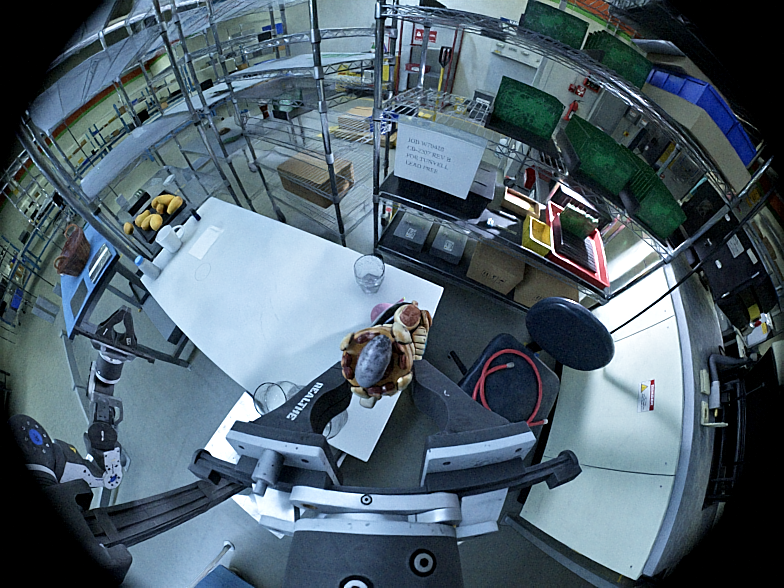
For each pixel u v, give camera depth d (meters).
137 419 0.815
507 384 0.748
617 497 0.311
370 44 2.713
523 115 0.539
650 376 0.466
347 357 0.108
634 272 0.732
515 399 0.719
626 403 0.530
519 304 1.121
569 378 0.983
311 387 0.110
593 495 0.412
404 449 0.998
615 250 0.921
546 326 0.674
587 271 0.787
